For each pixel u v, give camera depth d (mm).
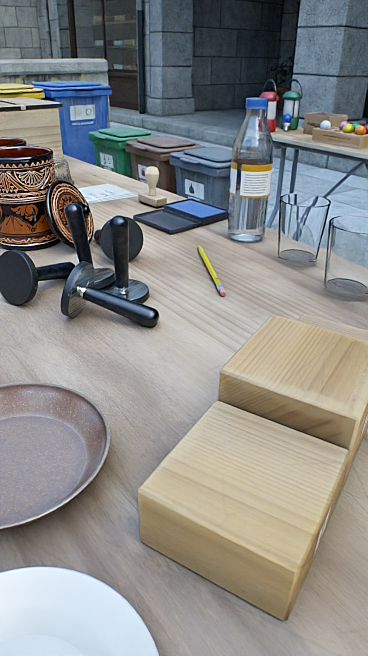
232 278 657
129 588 276
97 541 303
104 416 370
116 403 423
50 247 751
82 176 1174
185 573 285
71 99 3461
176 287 630
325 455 302
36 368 467
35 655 238
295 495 274
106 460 364
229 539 251
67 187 731
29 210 706
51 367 469
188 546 275
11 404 401
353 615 263
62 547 299
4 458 358
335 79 4931
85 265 528
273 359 351
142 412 413
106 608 247
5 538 303
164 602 269
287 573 238
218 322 551
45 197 713
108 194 1014
